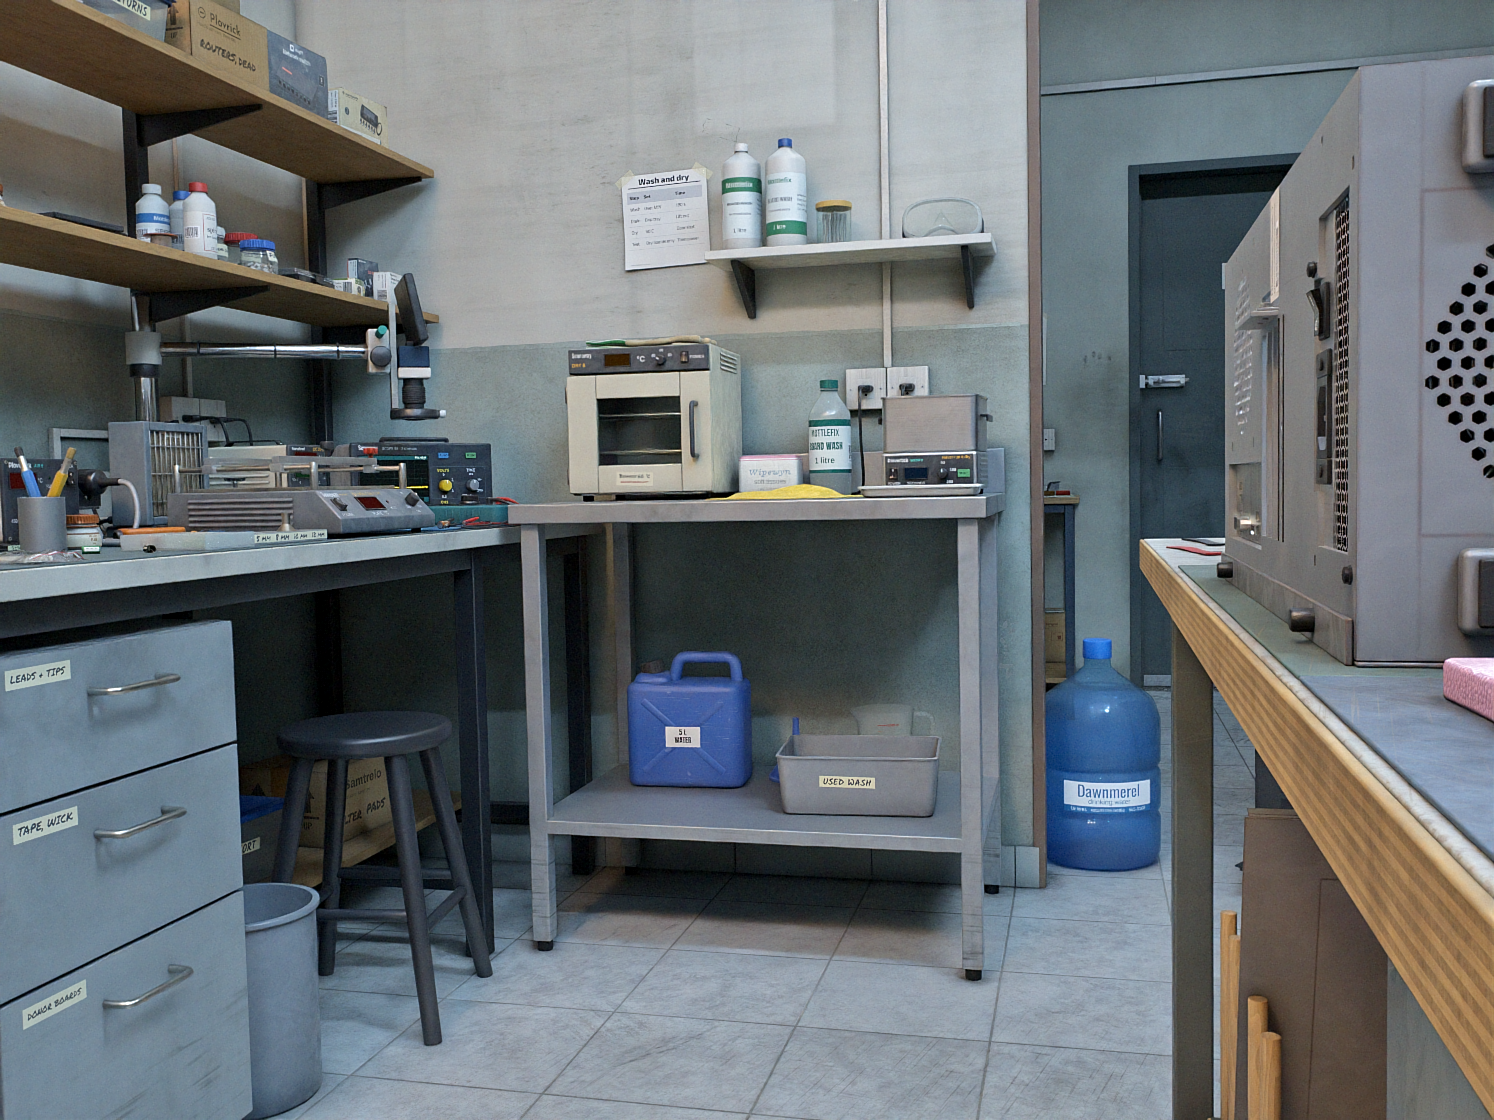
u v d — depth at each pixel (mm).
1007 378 2757
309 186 3039
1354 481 454
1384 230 442
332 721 2253
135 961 1538
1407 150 439
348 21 3062
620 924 2624
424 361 2530
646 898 2786
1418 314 441
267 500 1998
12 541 1897
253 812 2342
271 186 2998
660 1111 1836
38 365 2325
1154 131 5204
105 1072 1490
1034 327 2732
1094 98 5250
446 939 2558
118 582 1477
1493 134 421
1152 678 5429
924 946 2465
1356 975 1109
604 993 2268
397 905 2774
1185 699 1395
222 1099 1691
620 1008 2201
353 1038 2103
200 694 1654
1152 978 2284
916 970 2345
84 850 1461
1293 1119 1167
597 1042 2068
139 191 2463
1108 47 5226
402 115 3044
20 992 1372
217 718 1686
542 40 2954
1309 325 541
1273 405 645
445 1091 1911
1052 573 5398
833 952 2443
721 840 2380
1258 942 1121
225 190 2837
